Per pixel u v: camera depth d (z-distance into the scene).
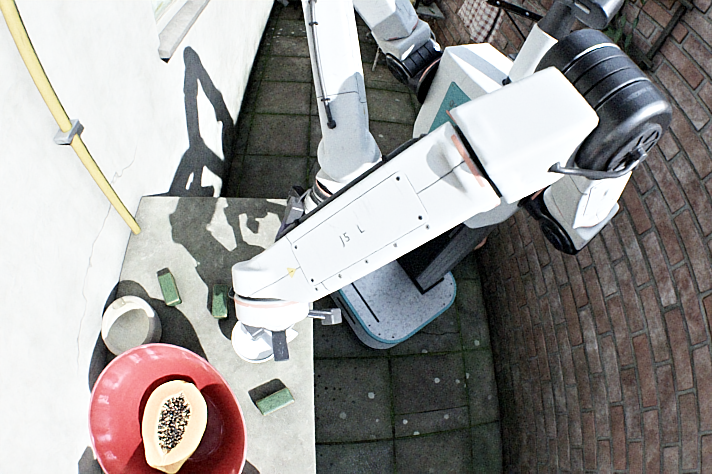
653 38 0.567
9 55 0.232
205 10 1.002
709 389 0.406
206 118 1.279
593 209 0.354
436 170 0.235
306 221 0.302
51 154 0.381
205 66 1.151
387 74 2.563
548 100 0.192
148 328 0.584
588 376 0.896
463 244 1.021
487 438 1.336
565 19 0.342
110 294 0.603
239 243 0.727
